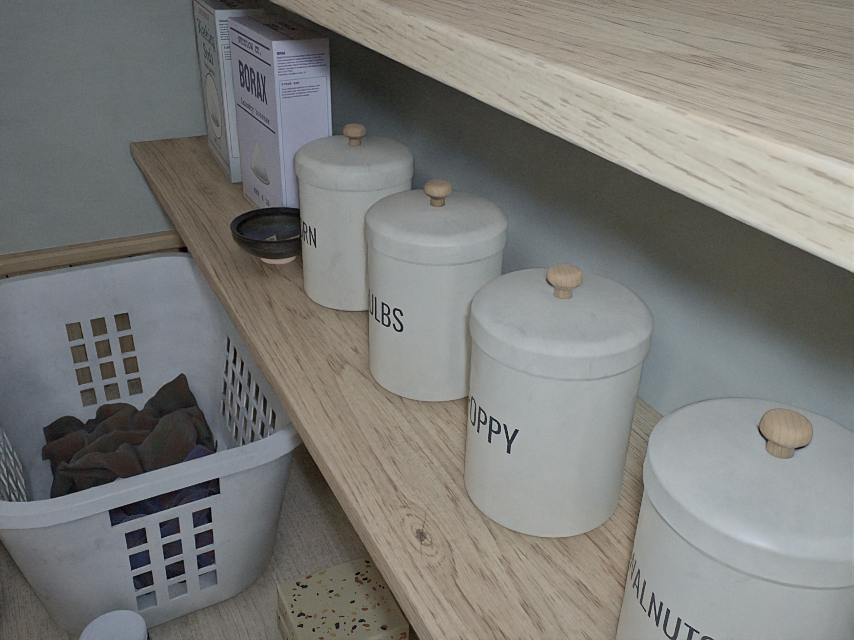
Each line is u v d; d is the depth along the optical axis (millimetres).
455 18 323
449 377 638
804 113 206
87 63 1182
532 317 474
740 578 340
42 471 1183
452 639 451
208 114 1148
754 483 349
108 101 1217
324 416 629
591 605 474
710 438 376
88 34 1167
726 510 338
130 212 1303
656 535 374
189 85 1258
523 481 502
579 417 474
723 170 199
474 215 611
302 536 1084
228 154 1061
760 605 342
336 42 1104
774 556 327
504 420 490
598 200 663
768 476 351
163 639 939
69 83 1183
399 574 491
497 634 454
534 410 475
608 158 238
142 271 1243
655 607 383
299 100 861
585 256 694
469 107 819
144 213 1314
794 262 504
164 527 989
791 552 324
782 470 354
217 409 1269
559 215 716
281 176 889
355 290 765
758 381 549
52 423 1194
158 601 929
